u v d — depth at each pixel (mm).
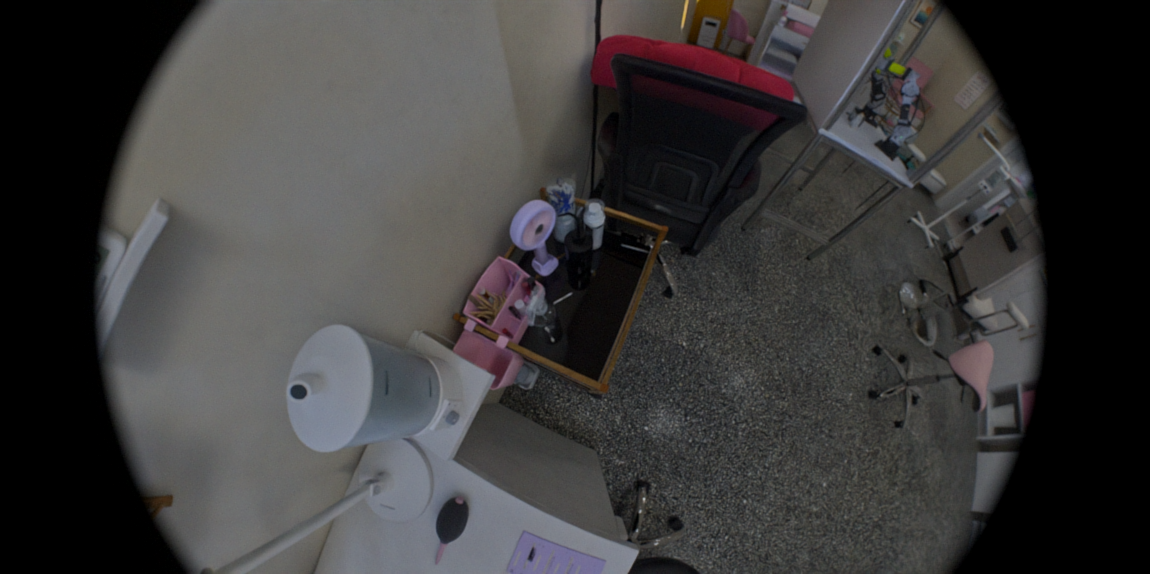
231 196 120
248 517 153
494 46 310
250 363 170
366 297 311
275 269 180
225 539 113
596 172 1553
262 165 136
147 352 69
